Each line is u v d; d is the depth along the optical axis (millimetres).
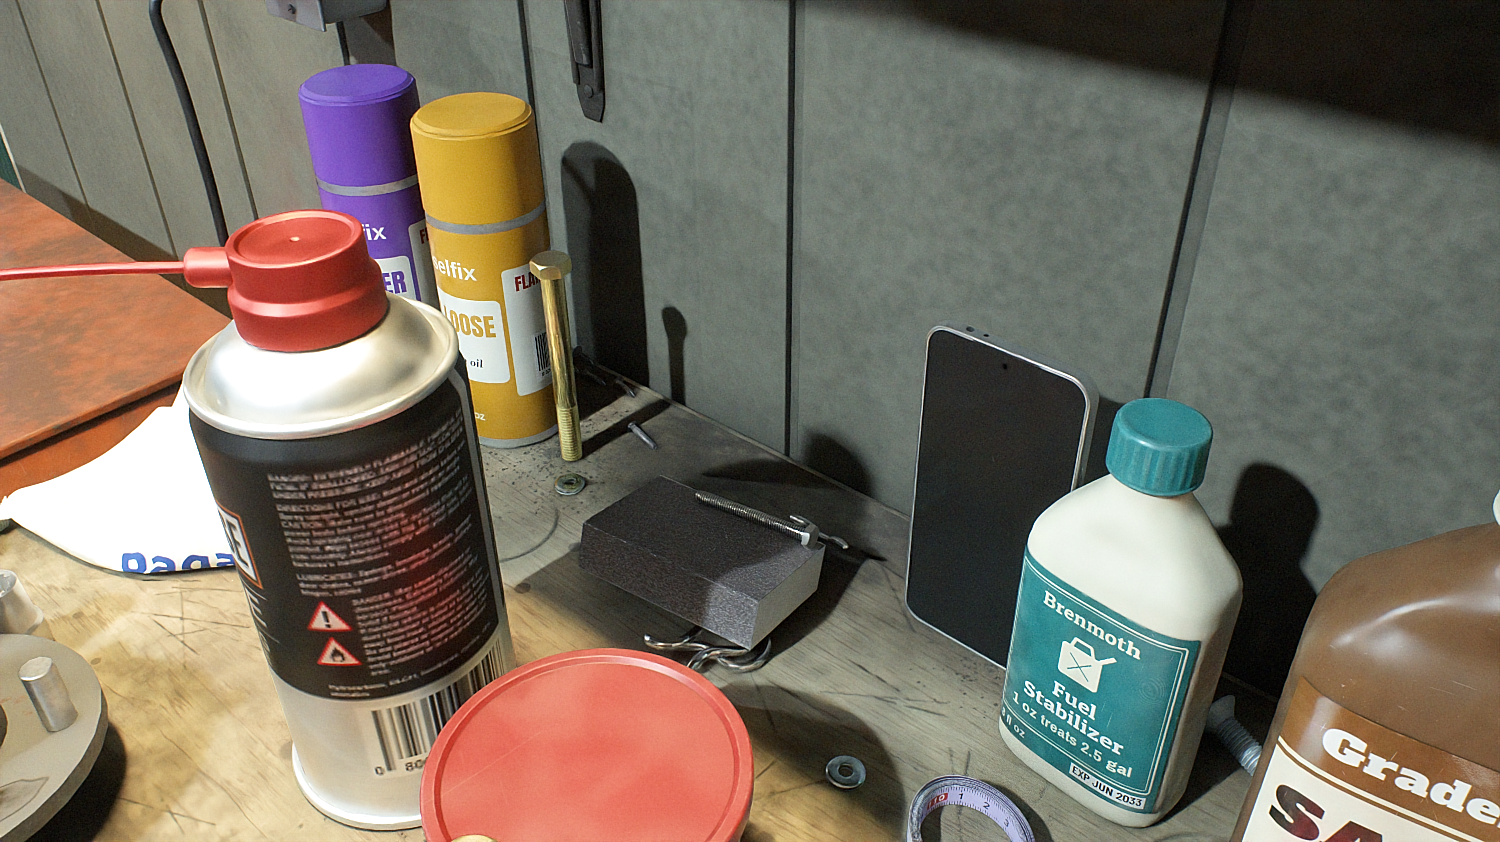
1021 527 508
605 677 456
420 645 443
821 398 666
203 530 610
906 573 573
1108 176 491
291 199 995
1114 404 537
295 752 514
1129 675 440
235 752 522
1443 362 434
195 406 393
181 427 628
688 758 424
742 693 546
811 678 553
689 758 424
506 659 495
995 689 546
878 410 640
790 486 674
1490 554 316
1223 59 445
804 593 588
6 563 628
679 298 711
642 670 459
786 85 585
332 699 449
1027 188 519
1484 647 315
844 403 655
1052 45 483
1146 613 424
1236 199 459
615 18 644
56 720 479
